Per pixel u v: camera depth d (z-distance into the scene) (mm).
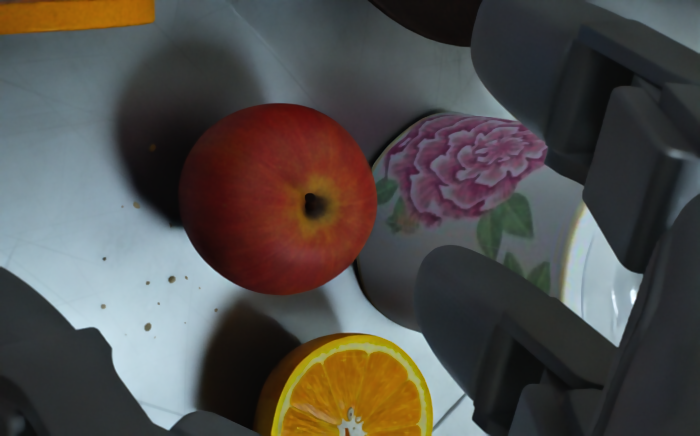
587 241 375
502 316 205
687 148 148
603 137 166
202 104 395
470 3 432
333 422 413
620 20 183
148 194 387
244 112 365
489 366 211
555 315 207
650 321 112
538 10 189
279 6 409
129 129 378
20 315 134
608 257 384
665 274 117
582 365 194
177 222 397
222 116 402
